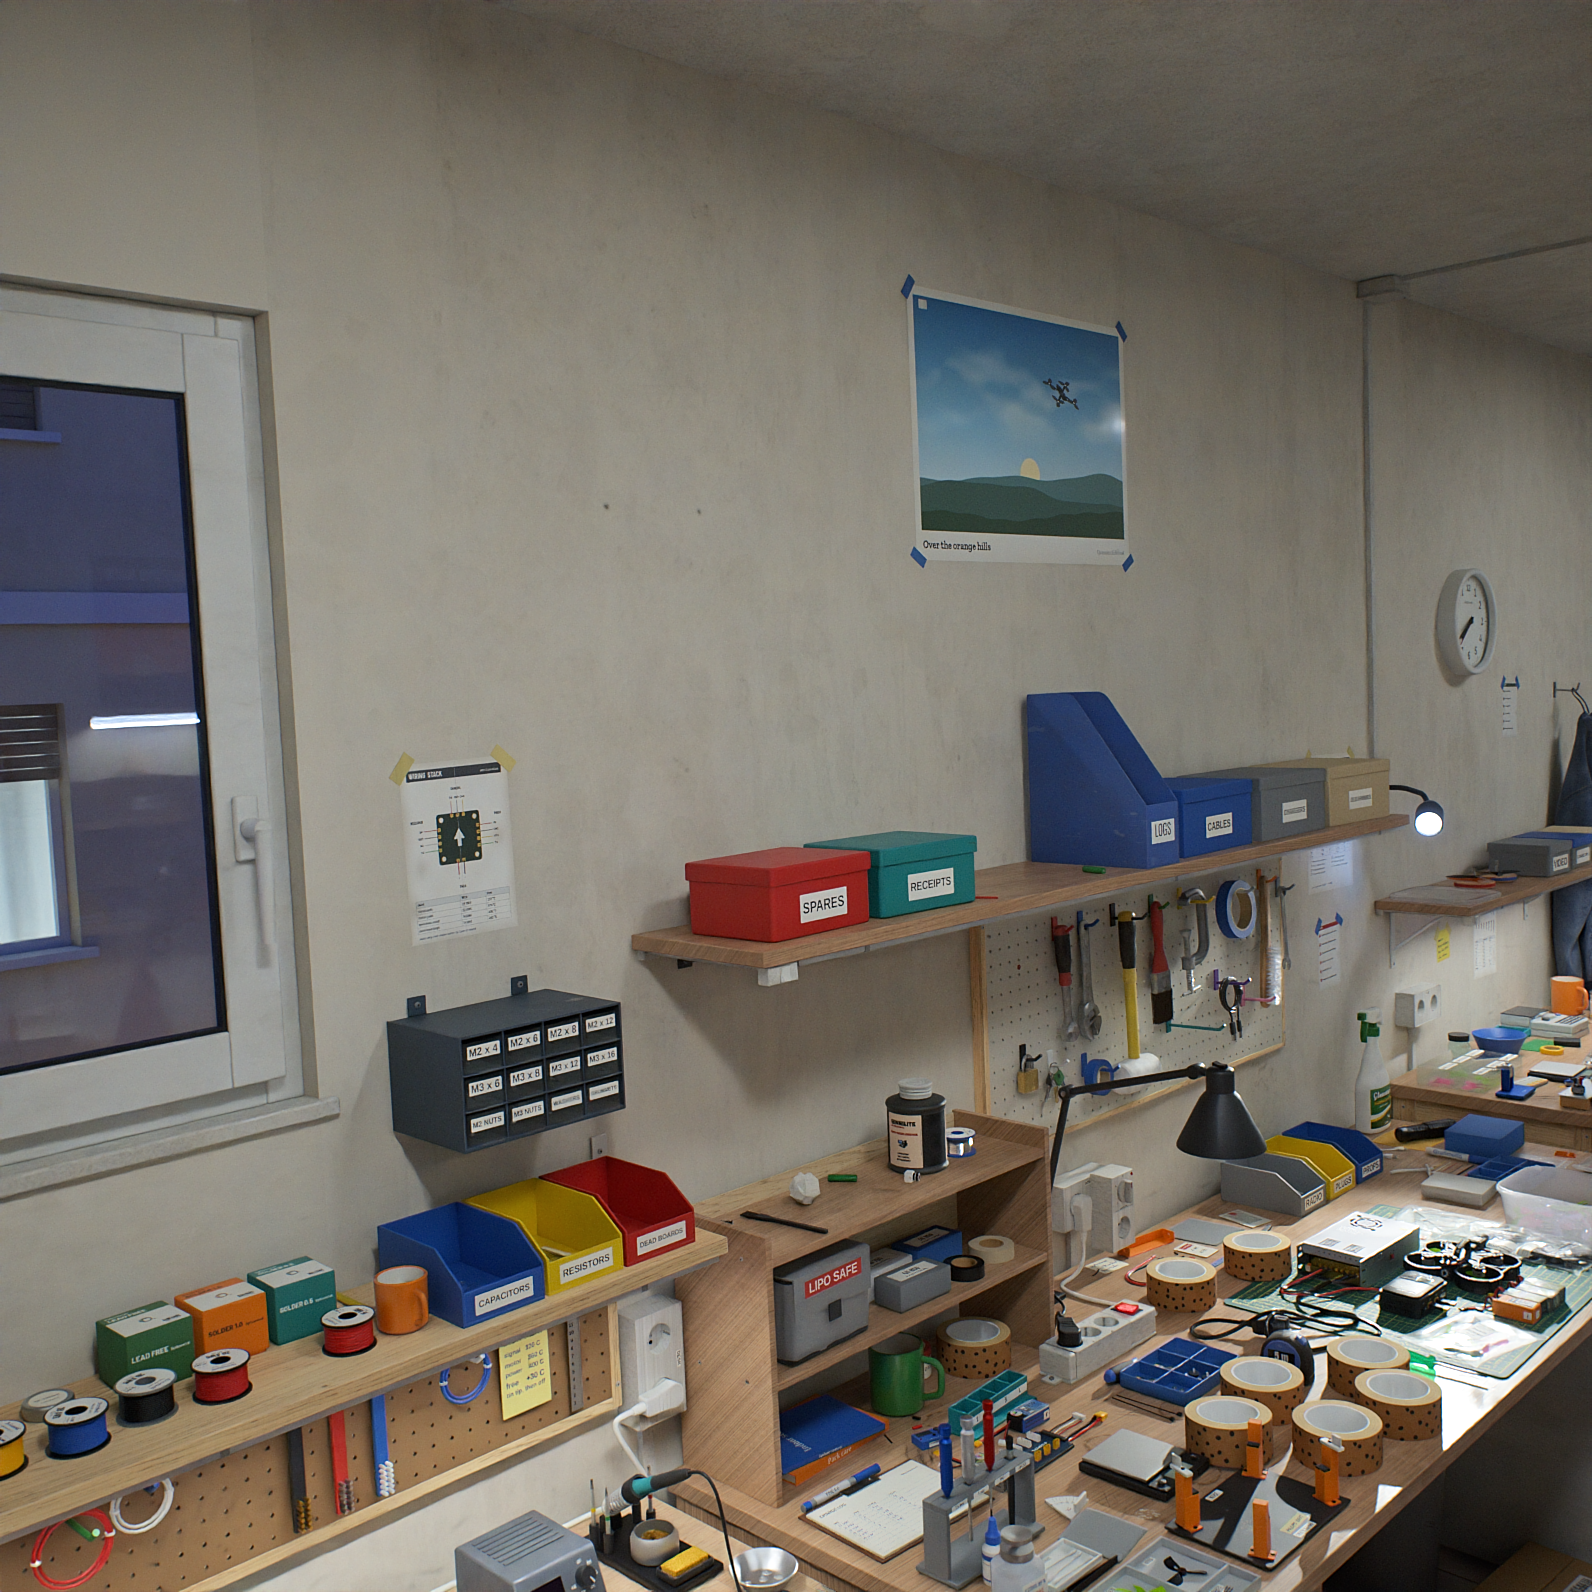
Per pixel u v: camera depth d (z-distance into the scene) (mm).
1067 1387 2308
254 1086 1737
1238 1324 2467
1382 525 3619
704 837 2160
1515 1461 3036
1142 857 2506
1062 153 2534
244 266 1678
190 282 1637
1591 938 4318
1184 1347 2403
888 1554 1882
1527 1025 4025
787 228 2248
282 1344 1642
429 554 1845
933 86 2219
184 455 1645
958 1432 2177
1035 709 2628
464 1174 1897
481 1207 1821
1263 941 3187
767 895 1952
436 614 1853
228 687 1679
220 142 1656
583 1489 2036
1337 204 2887
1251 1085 3244
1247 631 3194
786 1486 2059
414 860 1839
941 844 2178
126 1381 1494
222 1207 1683
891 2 1934
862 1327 2141
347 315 1764
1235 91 2288
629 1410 2013
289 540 1721
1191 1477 1903
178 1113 1677
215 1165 1676
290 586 1723
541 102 1944
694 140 2121
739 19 1966
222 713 1675
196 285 1641
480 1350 1661
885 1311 2212
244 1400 1516
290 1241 1739
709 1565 1856
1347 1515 1935
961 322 2527
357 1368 1577
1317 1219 2950
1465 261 3354
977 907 2188
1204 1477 2038
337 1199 1779
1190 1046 3026
